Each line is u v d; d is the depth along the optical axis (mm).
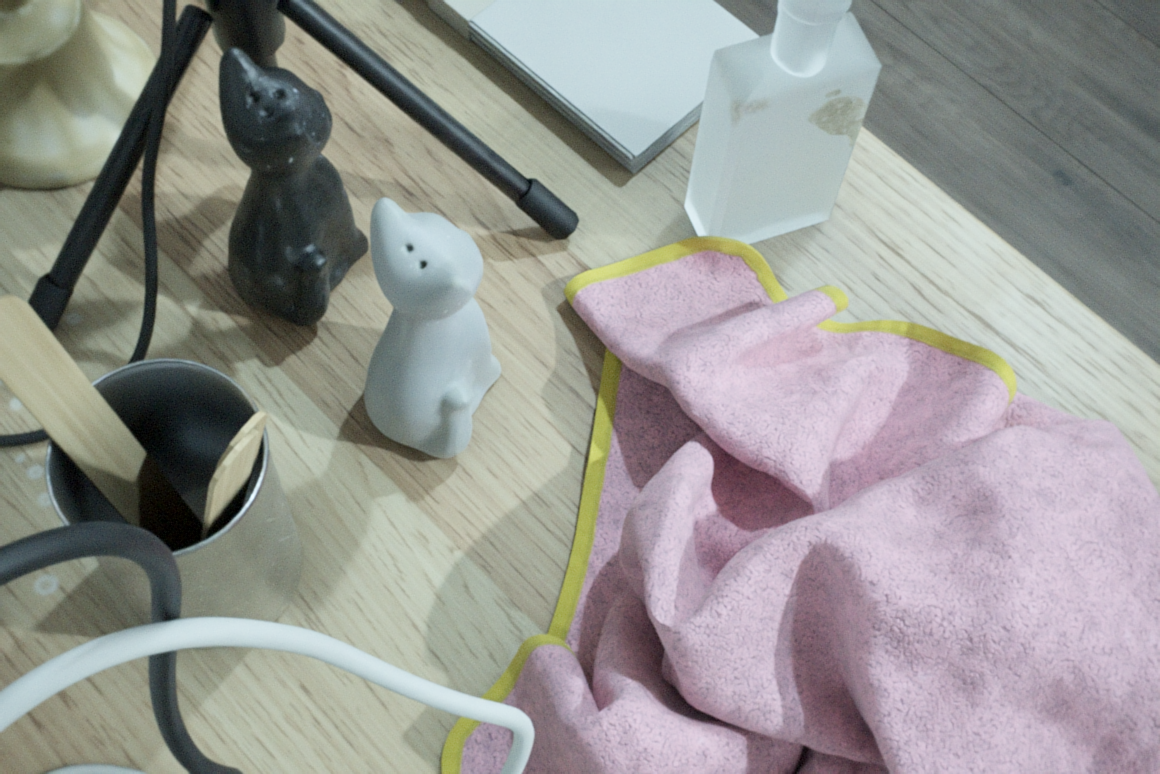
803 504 519
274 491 465
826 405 523
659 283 578
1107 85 1686
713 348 529
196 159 598
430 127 544
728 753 472
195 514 534
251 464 428
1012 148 1646
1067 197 1622
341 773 500
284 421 552
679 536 484
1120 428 565
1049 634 441
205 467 524
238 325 568
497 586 529
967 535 460
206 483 535
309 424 552
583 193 598
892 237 595
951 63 1690
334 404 556
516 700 506
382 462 547
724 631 457
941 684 447
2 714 210
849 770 489
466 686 514
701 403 521
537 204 570
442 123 544
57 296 545
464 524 538
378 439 551
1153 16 1730
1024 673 443
